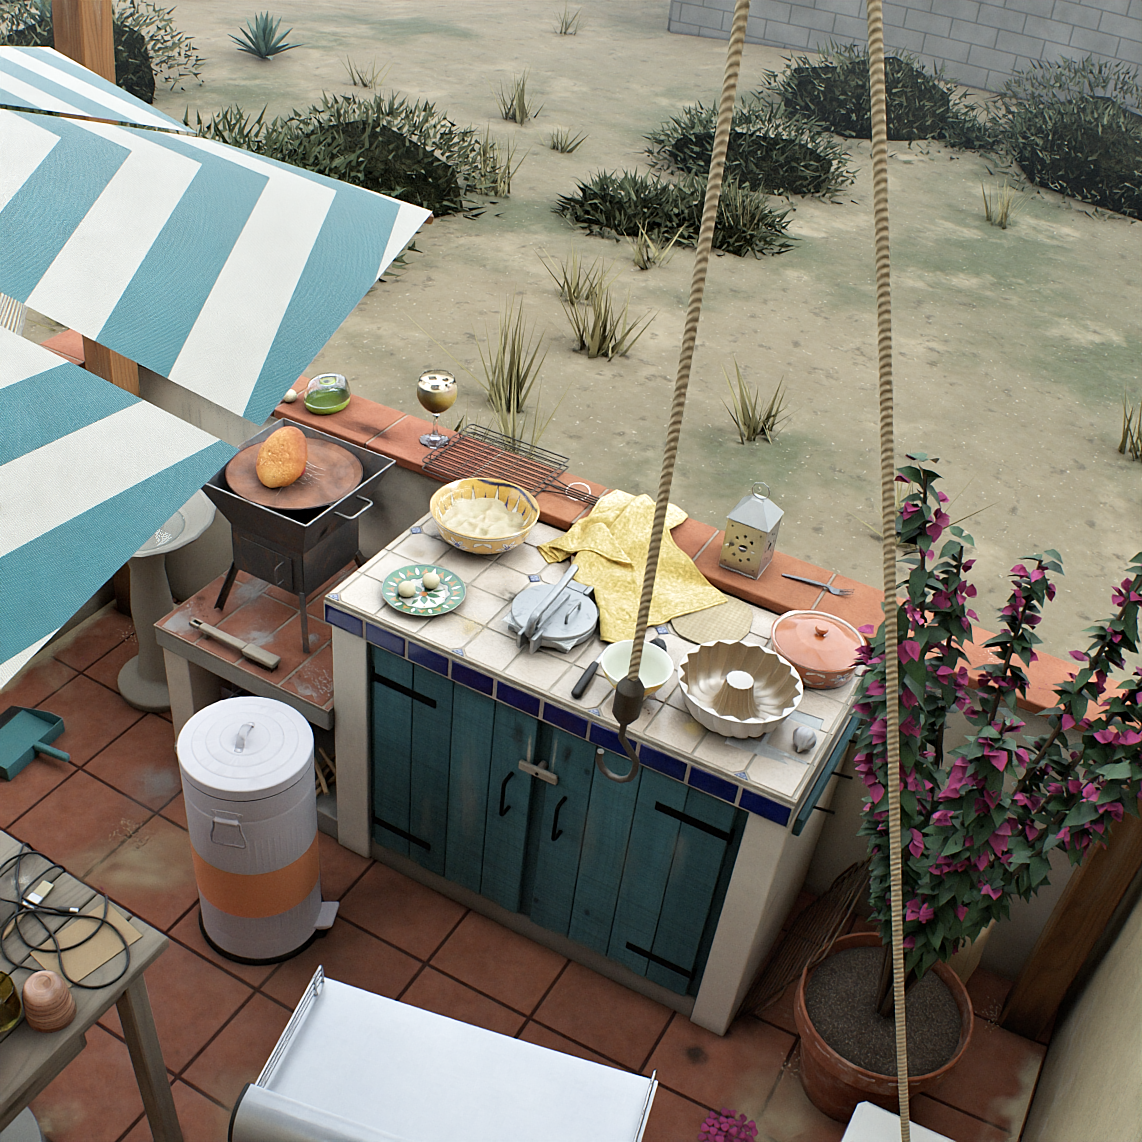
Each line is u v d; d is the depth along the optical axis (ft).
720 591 9.788
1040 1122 8.633
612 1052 9.448
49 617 2.799
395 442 10.801
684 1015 9.787
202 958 9.729
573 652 8.927
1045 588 7.568
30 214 3.930
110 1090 8.665
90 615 12.958
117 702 11.956
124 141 4.668
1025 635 7.629
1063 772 7.571
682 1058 9.459
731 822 8.382
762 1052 9.565
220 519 12.304
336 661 9.582
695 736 8.352
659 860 8.914
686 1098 9.183
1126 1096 6.452
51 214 3.972
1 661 2.641
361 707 9.716
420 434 10.950
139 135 5.083
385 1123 6.718
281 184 4.608
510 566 9.681
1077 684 7.452
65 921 7.056
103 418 3.425
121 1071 8.805
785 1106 9.185
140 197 4.219
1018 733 9.099
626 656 8.664
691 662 8.664
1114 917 9.379
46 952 6.847
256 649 10.164
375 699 9.550
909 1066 8.470
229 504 9.884
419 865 10.471
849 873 10.095
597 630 9.158
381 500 11.080
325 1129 6.386
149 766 11.330
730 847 8.604
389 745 9.752
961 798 6.632
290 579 10.161
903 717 6.631
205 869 9.228
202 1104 8.685
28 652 2.695
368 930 10.152
